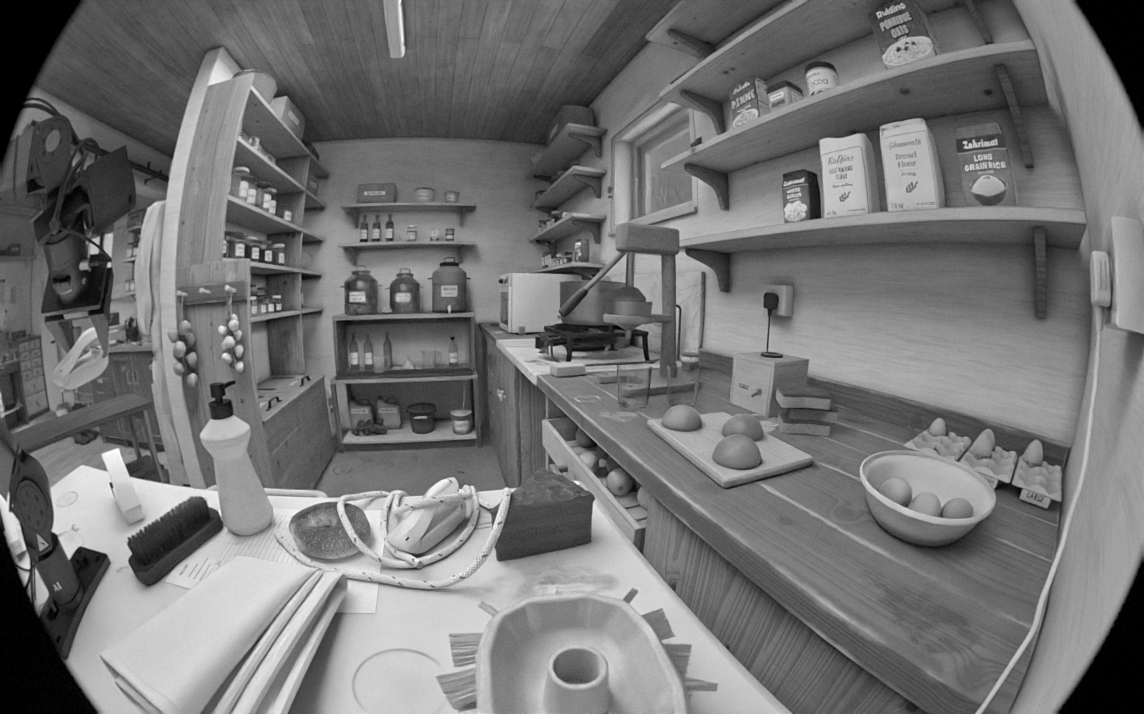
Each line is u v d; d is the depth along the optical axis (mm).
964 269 464
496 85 1961
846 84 490
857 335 747
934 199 421
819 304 856
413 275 2685
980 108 318
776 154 905
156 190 1493
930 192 425
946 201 478
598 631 195
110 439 1322
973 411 449
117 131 771
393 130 2448
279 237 1968
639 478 549
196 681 59
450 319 2935
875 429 610
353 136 2413
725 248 1071
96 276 146
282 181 1695
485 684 129
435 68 1679
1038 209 202
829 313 827
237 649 108
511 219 3031
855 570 252
